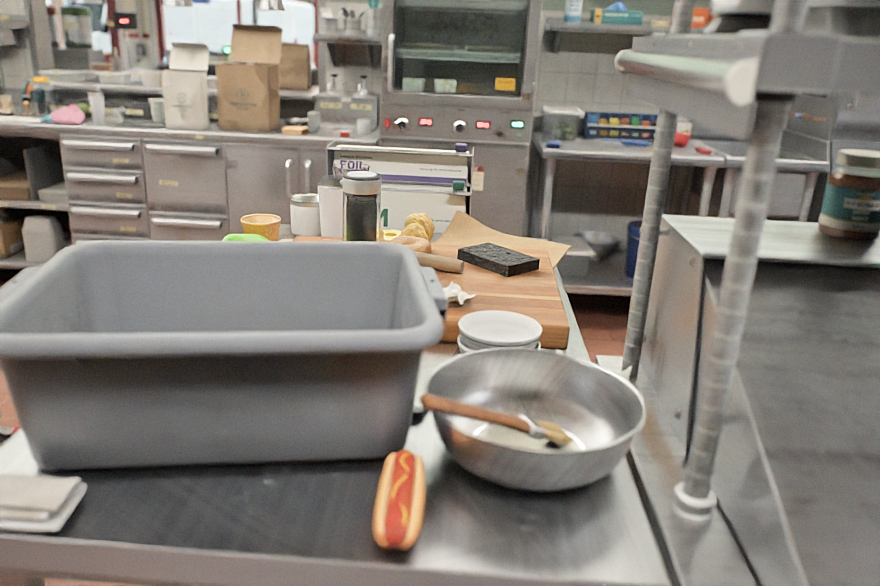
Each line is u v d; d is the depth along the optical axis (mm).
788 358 770
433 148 3387
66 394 747
